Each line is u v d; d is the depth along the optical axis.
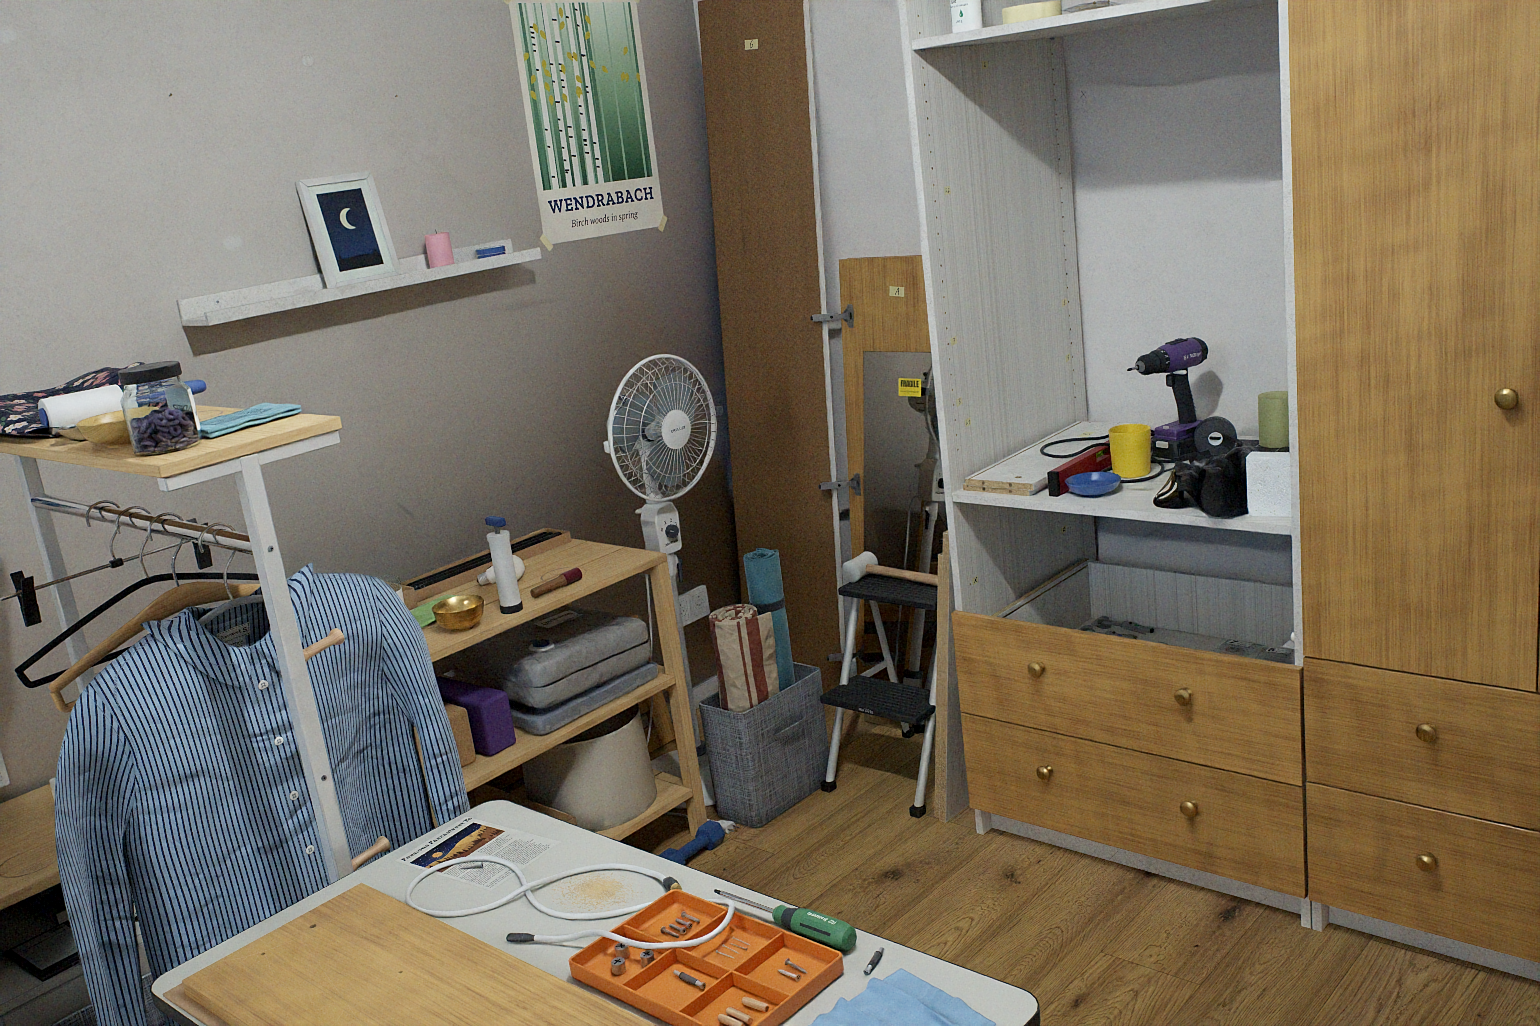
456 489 3.340
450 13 3.208
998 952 2.692
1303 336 2.305
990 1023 1.328
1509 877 2.333
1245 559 3.156
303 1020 1.443
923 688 3.347
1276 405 2.891
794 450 3.837
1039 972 2.615
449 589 3.048
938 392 2.859
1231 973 2.538
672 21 3.719
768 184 3.710
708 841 3.203
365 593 1.946
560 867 1.726
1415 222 2.139
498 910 1.646
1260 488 2.491
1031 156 3.022
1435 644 2.304
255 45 2.871
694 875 1.666
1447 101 2.062
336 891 1.740
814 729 3.396
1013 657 2.900
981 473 2.917
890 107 3.444
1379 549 2.322
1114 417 3.275
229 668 1.786
